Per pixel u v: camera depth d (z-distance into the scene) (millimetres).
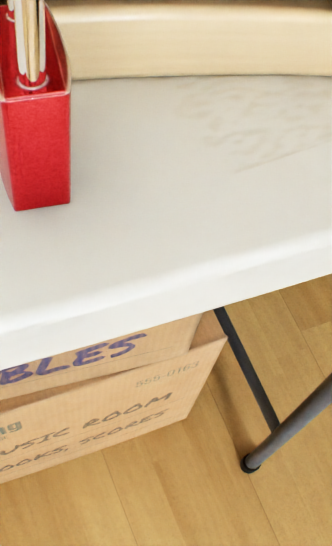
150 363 601
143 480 825
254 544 791
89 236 148
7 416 567
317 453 878
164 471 836
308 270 170
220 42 174
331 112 187
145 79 183
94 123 170
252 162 169
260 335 978
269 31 173
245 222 157
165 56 175
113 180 159
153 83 183
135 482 821
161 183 160
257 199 162
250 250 152
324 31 176
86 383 585
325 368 960
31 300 136
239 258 151
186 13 163
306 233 157
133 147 166
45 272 141
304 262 164
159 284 144
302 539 802
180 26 166
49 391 575
